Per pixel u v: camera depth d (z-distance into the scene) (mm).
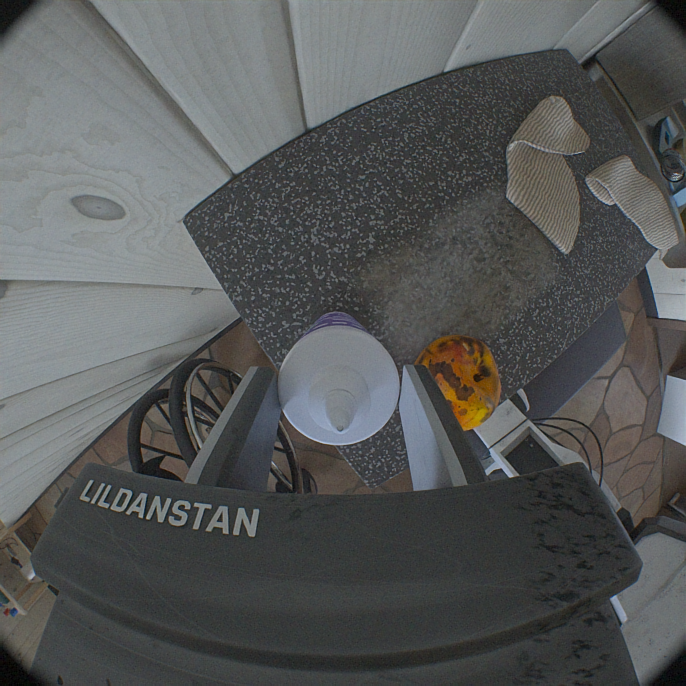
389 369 102
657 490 1436
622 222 241
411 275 244
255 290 241
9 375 177
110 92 75
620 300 1166
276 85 146
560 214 227
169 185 177
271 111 171
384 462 267
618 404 1256
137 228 194
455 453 57
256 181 228
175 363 955
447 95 219
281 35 104
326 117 217
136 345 459
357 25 117
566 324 255
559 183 228
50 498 1232
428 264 243
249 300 242
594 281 250
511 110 221
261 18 85
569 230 230
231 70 112
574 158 230
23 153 62
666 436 1343
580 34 166
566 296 251
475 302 249
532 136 208
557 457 452
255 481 69
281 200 231
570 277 249
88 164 103
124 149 115
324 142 224
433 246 241
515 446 545
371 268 242
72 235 138
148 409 780
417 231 239
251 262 238
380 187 232
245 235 234
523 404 570
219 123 151
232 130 167
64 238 133
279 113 178
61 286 169
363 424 104
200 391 1153
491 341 255
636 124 254
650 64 149
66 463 981
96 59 54
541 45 192
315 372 101
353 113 221
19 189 75
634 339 1203
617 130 222
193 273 374
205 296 514
